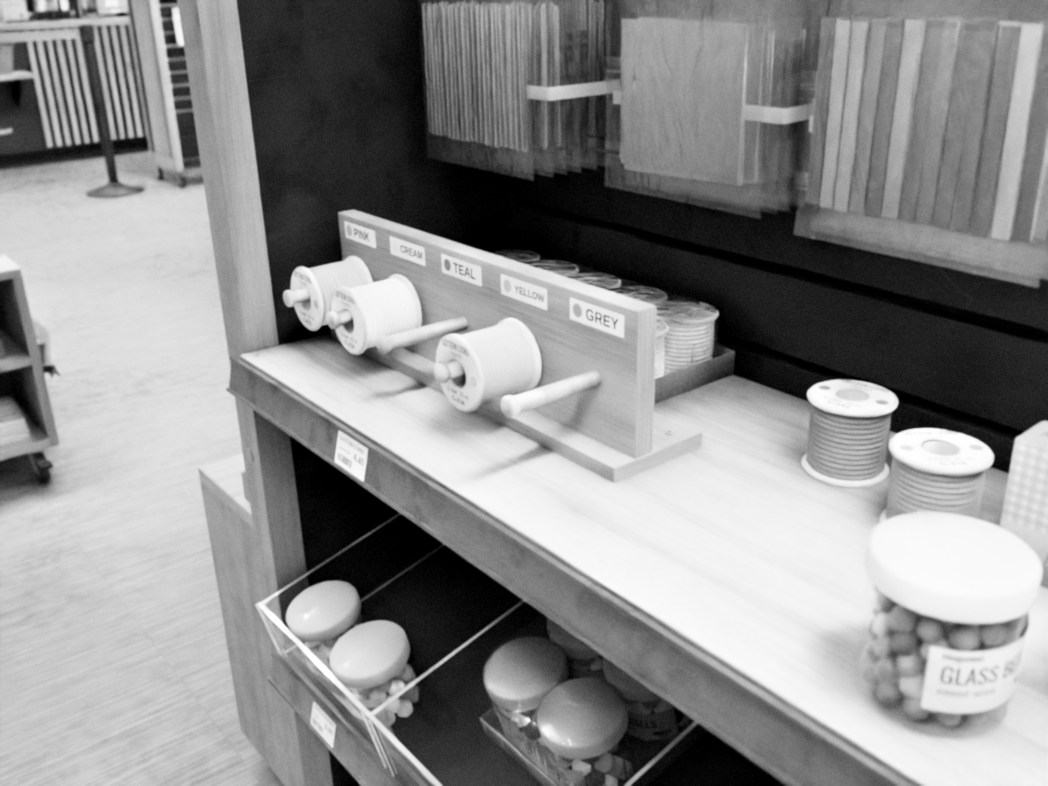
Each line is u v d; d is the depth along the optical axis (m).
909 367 0.767
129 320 3.861
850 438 0.693
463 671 1.030
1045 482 0.570
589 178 0.993
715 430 0.794
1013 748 0.470
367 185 1.018
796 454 0.753
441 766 0.936
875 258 0.766
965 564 0.463
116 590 2.172
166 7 5.981
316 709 1.034
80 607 2.117
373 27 0.972
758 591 0.591
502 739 0.922
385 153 1.020
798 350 0.846
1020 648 0.464
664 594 0.591
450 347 0.757
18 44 6.743
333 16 0.944
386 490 0.772
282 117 0.942
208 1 0.869
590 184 0.994
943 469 0.605
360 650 0.968
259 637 1.415
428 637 1.082
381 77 0.993
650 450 0.732
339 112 0.976
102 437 2.891
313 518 1.094
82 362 3.454
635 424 0.714
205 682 1.884
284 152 0.953
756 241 0.851
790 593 0.589
